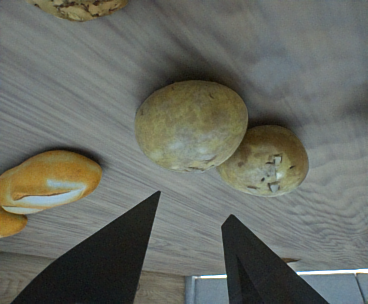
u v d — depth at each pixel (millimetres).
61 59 155
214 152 147
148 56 152
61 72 164
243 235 92
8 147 250
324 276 1114
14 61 157
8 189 261
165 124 140
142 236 65
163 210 416
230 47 145
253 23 132
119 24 134
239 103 144
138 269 53
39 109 197
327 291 1081
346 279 1057
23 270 899
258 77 164
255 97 180
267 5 124
